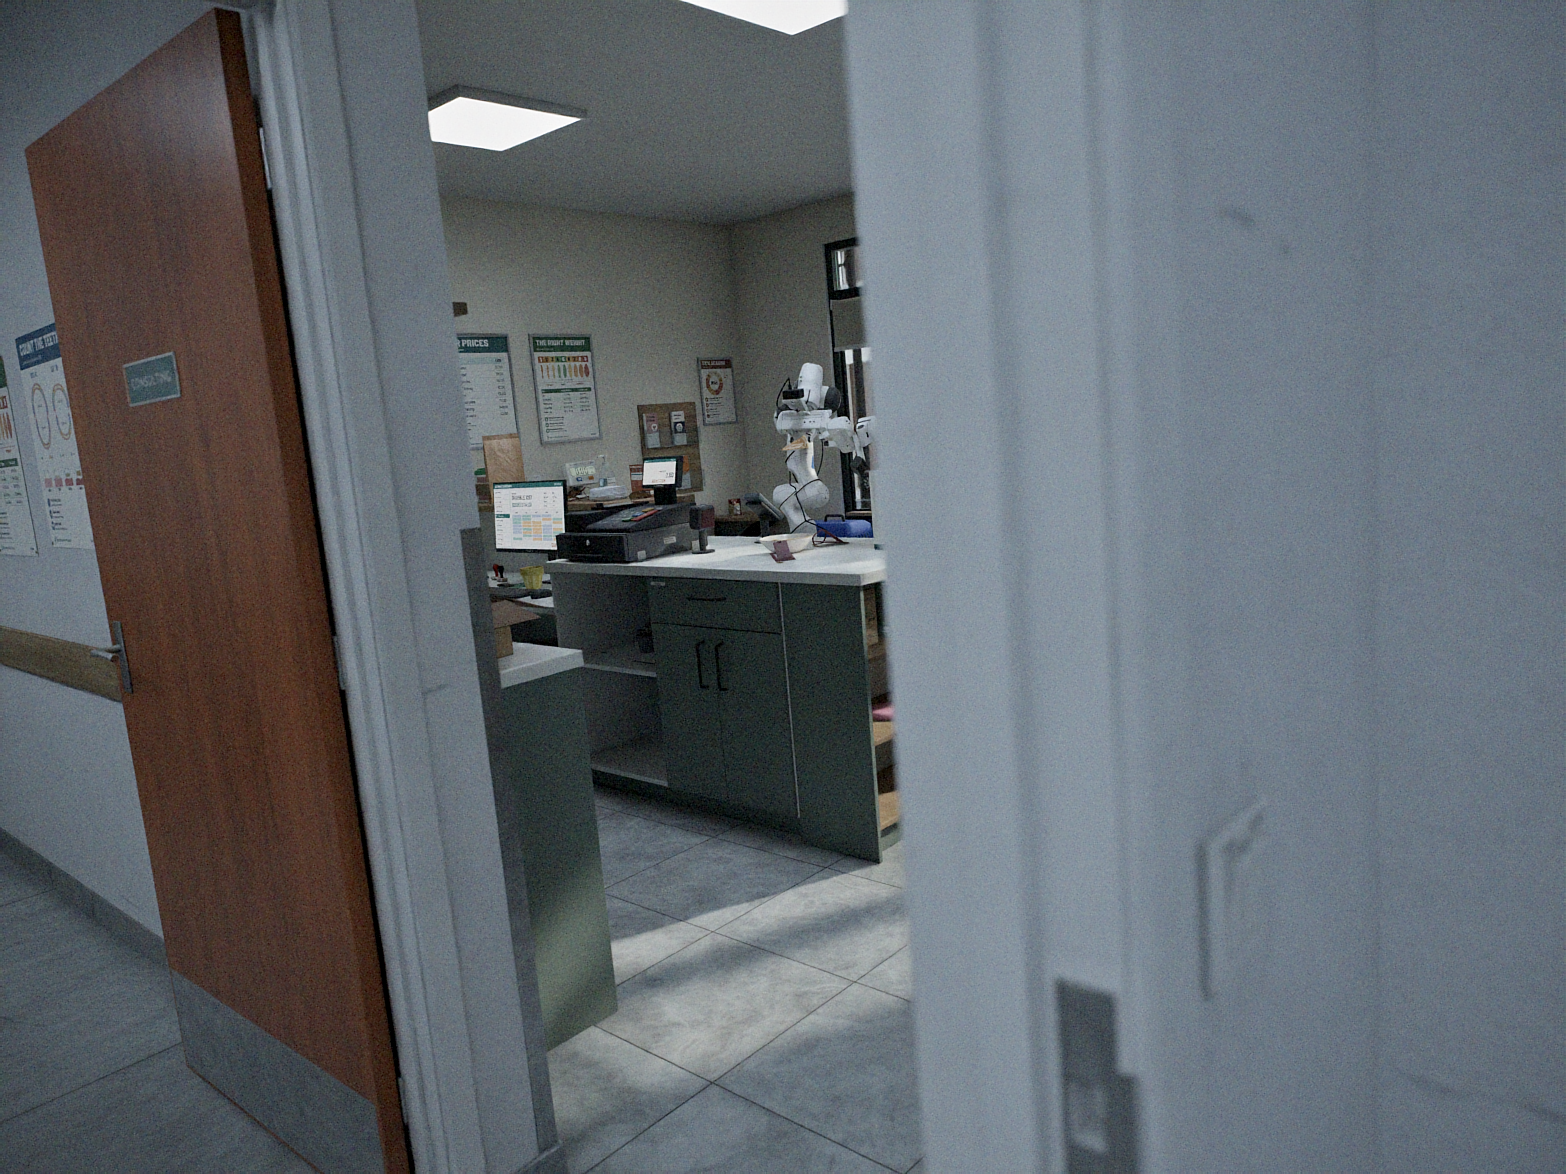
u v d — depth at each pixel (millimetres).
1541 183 739
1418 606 830
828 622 3372
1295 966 723
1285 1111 717
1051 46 468
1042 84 473
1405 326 806
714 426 7209
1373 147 796
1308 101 681
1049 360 492
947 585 548
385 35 1718
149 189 1898
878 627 3622
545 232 6160
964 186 493
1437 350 795
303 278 1681
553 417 6236
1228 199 586
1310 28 679
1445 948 857
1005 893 541
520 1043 1975
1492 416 779
